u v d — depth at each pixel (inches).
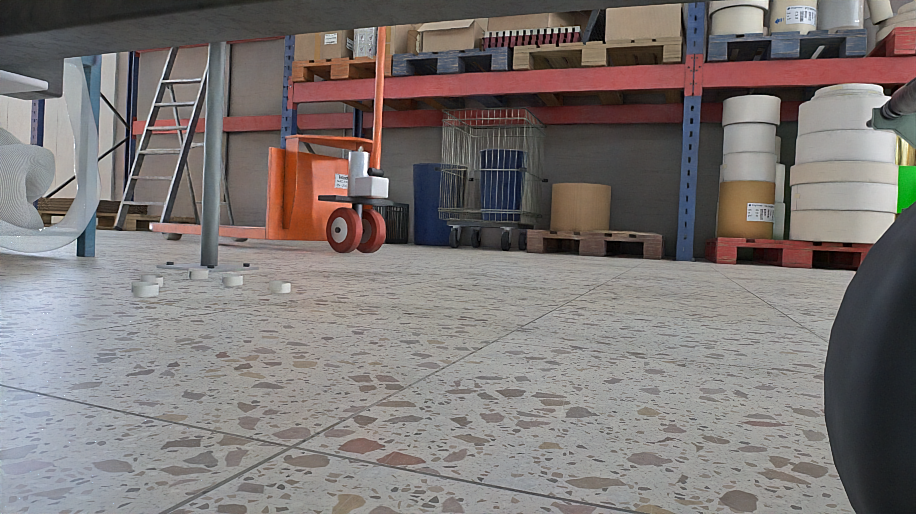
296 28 7.47
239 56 236.42
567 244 186.47
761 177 132.48
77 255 55.75
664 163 182.78
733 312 33.54
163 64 250.07
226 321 22.52
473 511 7.91
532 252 148.03
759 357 19.97
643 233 141.39
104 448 9.38
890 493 4.49
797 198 125.59
